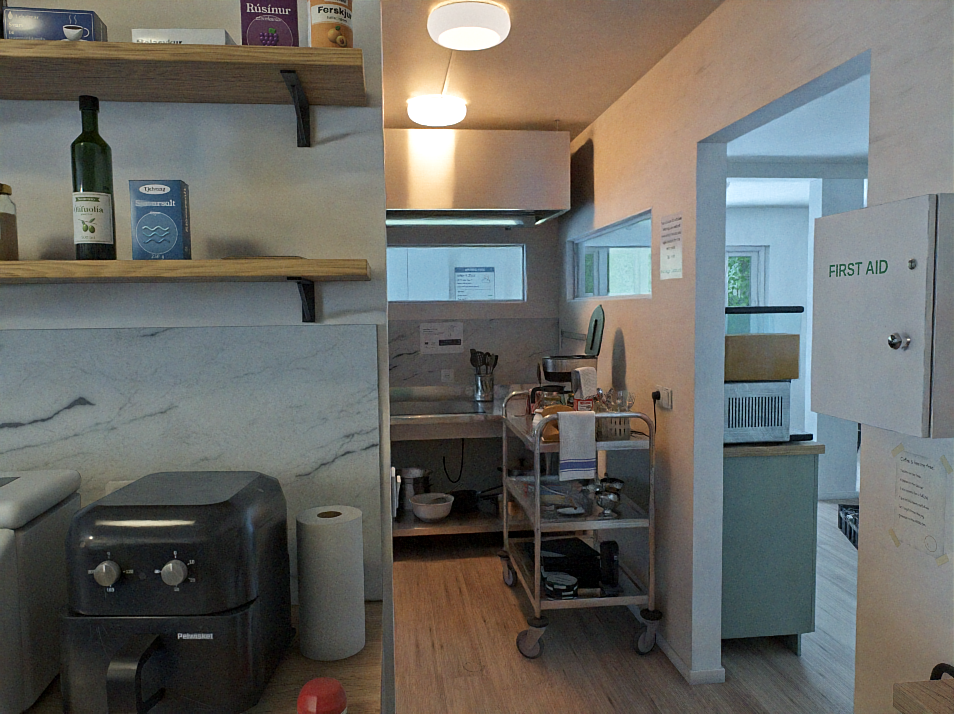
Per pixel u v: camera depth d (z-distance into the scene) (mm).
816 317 1656
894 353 1402
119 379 1318
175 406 1333
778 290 7604
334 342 1357
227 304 1339
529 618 2957
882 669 1675
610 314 3684
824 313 1626
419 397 4715
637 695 2684
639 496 3305
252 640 986
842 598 3541
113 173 1301
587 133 4037
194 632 955
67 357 1306
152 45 1079
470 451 4810
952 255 1316
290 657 1179
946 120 1450
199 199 1321
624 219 3457
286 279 1249
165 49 1081
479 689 2740
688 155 2693
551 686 2755
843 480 5342
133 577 951
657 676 2819
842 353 1564
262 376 1346
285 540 1159
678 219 2795
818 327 1649
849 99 3550
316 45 1157
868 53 1706
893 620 1635
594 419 2895
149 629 955
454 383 4757
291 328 1346
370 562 1393
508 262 7265
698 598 2743
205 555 950
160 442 1334
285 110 1327
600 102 3546
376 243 1362
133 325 1323
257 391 1347
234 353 1338
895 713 1634
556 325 4807
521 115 3768
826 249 1613
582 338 4168
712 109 2487
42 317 1305
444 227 4656
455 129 3768
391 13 2446
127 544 950
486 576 3891
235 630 960
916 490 1552
